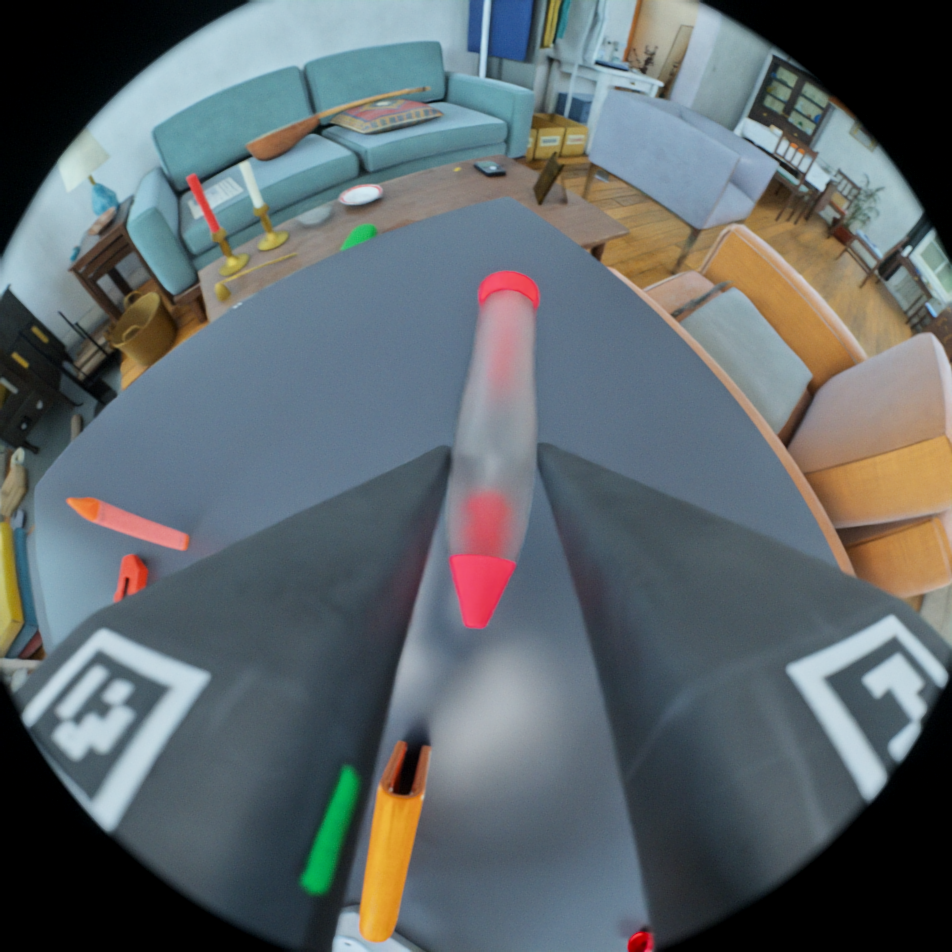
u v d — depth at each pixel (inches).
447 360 9.77
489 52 43.66
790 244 73.99
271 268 26.94
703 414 9.67
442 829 5.54
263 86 30.22
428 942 3.67
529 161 70.69
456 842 5.40
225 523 7.86
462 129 44.20
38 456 36.70
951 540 6.92
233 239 39.48
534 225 12.49
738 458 9.22
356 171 42.20
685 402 9.77
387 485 2.87
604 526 1.98
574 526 2.40
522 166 35.73
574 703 6.85
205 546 7.60
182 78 21.69
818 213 104.83
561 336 10.30
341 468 8.54
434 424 9.06
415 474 3.18
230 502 8.06
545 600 7.69
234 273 26.88
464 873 4.99
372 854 3.44
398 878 3.24
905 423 9.80
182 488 8.08
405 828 3.67
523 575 7.87
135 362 44.61
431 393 9.37
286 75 30.78
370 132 39.24
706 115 95.30
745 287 28.32
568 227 30.39
